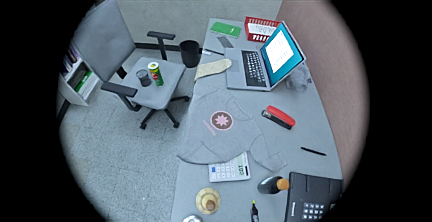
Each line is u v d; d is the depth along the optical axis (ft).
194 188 1.484
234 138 1.828
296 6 3.302
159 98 3.114
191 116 1.931
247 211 1.392
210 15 4.871
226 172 1.556
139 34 5.695
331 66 2.142
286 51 2.064
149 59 3.790
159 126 4.342
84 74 4.465
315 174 1.638
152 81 3.353
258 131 1.909
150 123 4.370
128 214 2.989
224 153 1.658
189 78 5.522
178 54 6.259
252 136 1.862
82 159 3.528
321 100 2.341
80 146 3.721
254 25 3.405
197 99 2.107
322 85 2.344
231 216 1.358
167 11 4.822
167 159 3.835
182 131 4.316
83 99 4.198
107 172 3.461
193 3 4.541
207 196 1.301
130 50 3.345
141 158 3.777
